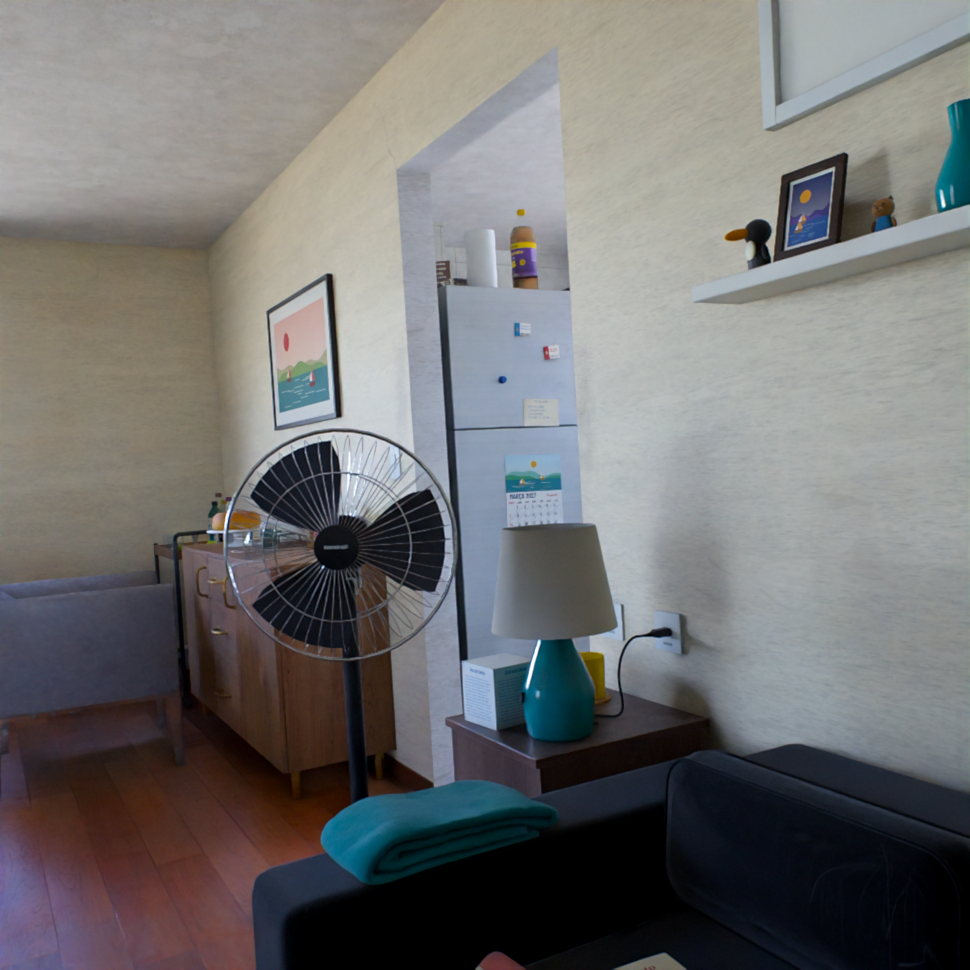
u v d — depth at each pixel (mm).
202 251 5331
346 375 3556
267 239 4321
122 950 2262
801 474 1644
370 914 1280
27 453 4896
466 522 3240
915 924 1095
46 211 4455
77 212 4495
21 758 3946
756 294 1640
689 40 1819
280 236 4148
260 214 4390
